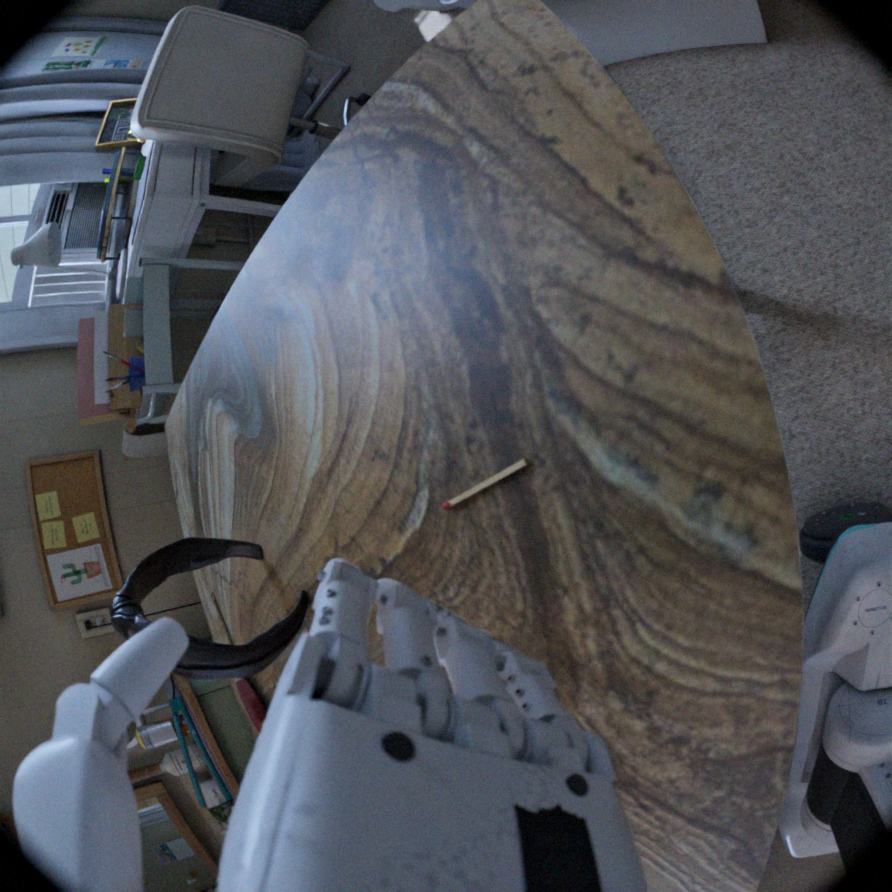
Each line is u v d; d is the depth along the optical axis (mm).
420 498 197
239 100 733
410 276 184
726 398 103
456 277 166
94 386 816
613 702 136
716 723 107
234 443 373
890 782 139
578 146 119
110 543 964
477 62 138
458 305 167
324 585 106
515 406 155
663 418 118
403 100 172
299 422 272
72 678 759
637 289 117
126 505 1040
